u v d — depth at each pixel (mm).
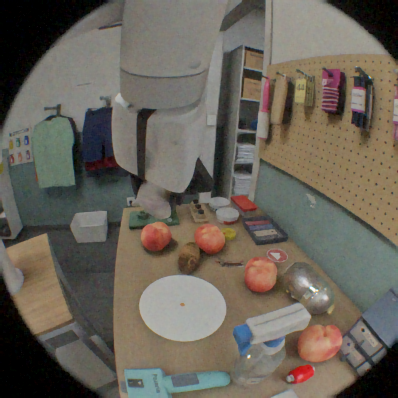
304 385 234
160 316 384
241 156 1970
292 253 639
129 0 67
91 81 1460
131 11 73
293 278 444
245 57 1566
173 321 378
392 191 317
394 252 320
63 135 1413
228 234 695
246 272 474
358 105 326
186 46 101
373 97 319
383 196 343
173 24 84
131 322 361
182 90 133
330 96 423
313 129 548
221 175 2296
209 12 84
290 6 476
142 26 82
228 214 784
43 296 337
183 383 205
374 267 375
